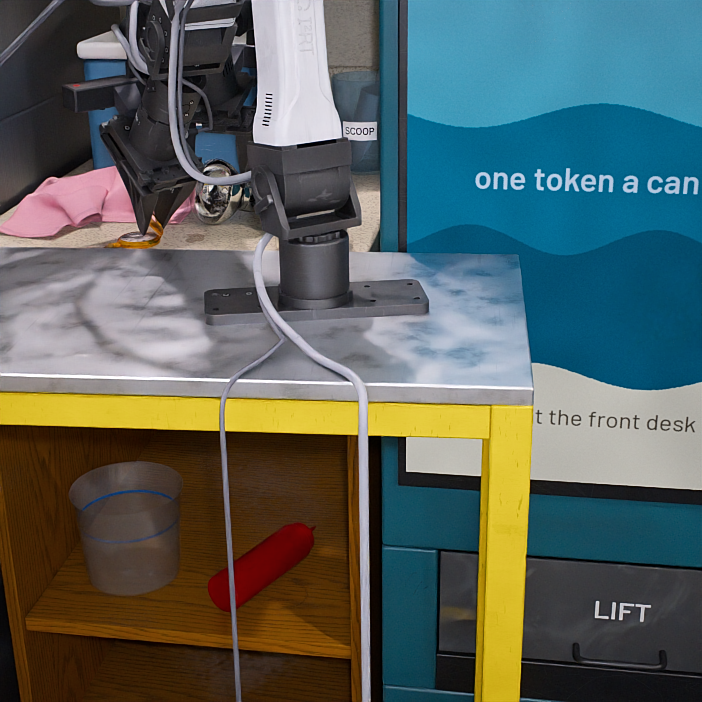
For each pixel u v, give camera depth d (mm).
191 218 1457
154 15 1160
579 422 1287
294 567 1674
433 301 1081
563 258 1221
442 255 1210
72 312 1068
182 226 1425
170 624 1551
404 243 1243
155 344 992
